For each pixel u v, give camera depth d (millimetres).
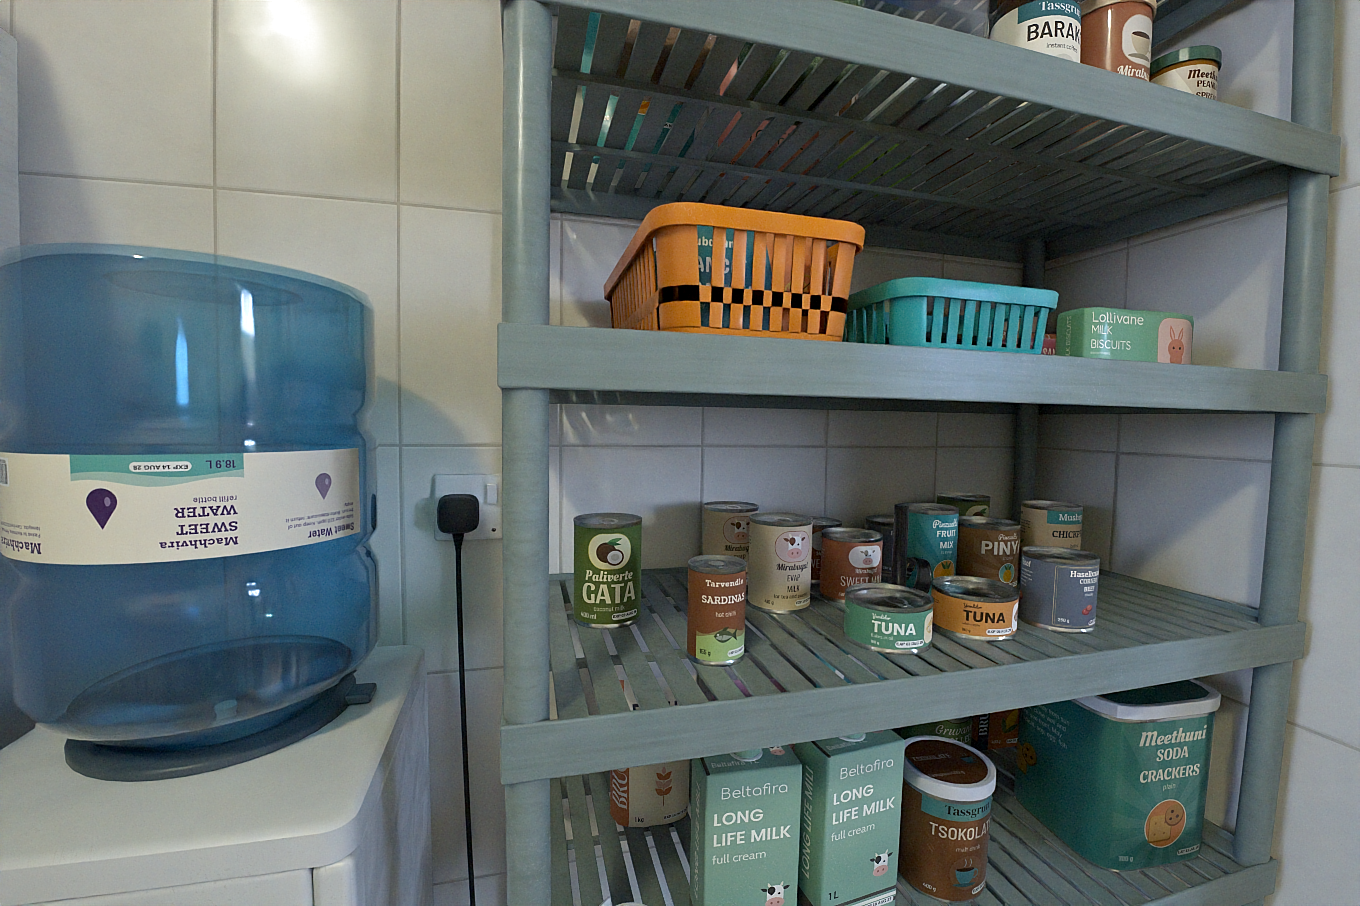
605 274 774
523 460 378
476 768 771
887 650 537
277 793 409
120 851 350
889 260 885
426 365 723
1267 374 559
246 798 402
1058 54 551
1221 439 706
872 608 542
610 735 404
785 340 419
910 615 533
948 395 459
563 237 756
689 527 828
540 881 402
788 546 640
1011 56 455
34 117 599
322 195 680
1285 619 601
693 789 556
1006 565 728
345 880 385
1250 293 674
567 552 784
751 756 530
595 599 590
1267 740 611
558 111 553
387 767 490
